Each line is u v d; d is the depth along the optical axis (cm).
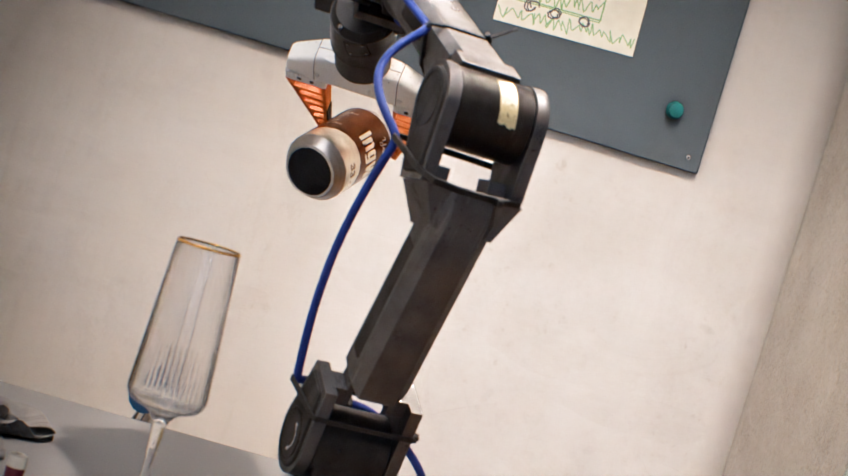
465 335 278.6
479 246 136.1
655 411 282.4
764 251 280.7
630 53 274.0
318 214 274.6
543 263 278.2
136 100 270.4
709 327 281.4
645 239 279.0
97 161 271.1
